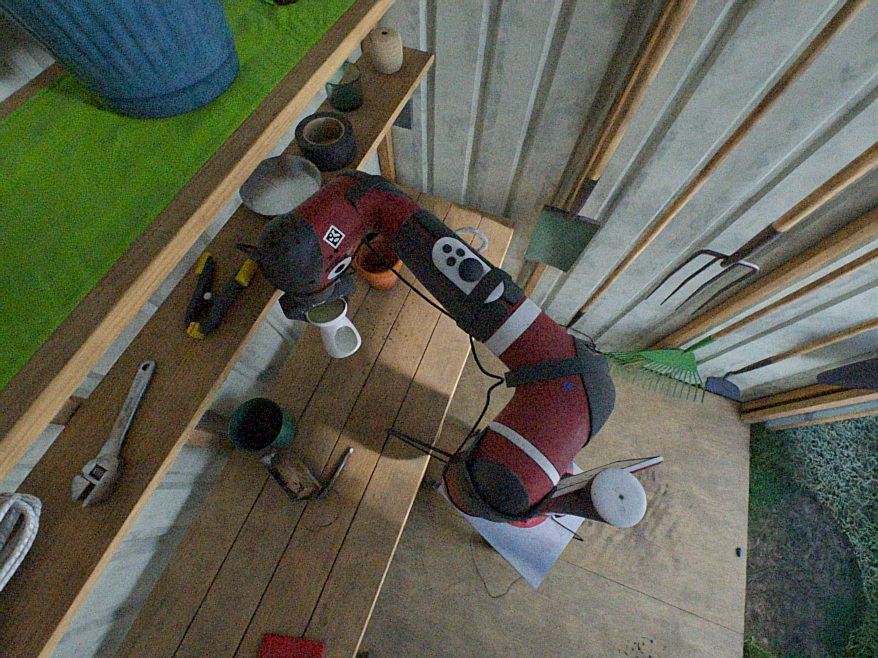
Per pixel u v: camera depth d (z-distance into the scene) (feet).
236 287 1.938
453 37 2.912
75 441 1.636
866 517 5.707
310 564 2.796
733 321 4.601
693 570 5.257
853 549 5.516
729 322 4.644
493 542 3.349
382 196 1.528
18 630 1.353
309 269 1.472
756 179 3.006
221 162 1.034
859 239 2.964
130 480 1.578
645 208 3.643
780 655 4.958
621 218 3.858
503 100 3.215
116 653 2.537
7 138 1.048
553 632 4.915
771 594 5.251
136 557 2.661
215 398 2.913
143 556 2.731
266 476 3.042
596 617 4.996
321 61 1.238
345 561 2.811
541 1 2.504
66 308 0.831
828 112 2.447
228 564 2.779
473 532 5.382
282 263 1.413
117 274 0.875
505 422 1.369
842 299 3.725
